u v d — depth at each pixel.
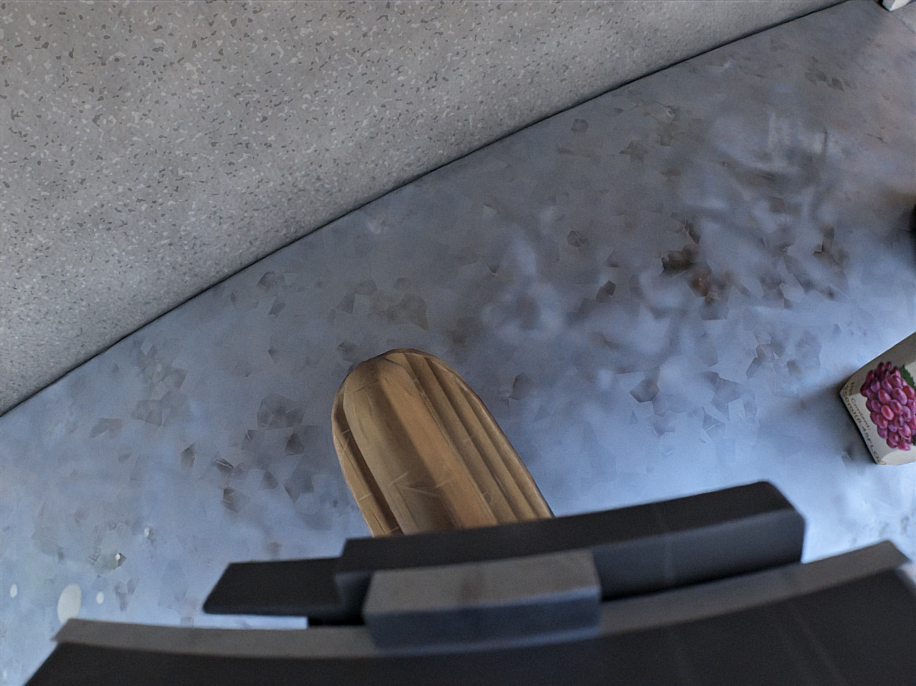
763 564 0.053
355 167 0.258
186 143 0.200
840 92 0.271
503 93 0.261
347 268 0.263
